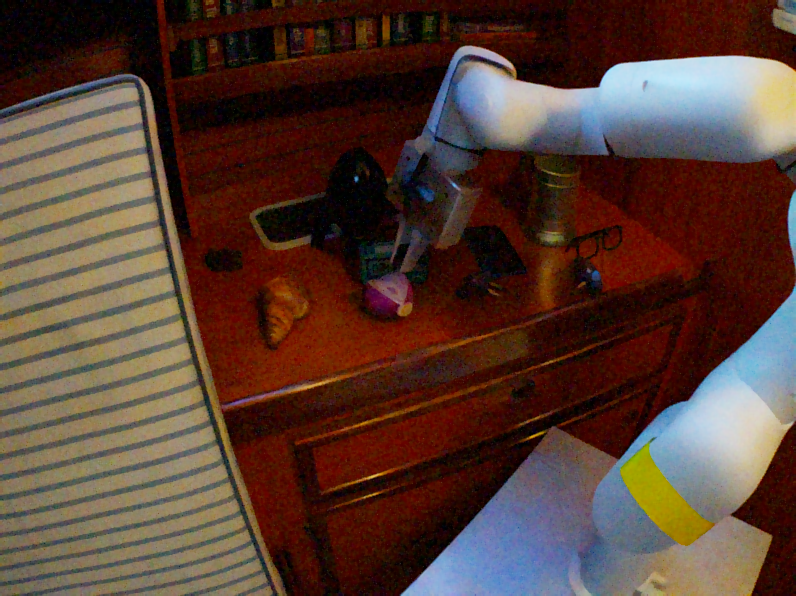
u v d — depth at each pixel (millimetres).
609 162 1136
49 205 433
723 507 376
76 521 490
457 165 664
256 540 583
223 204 1158
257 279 940
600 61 1067
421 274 914
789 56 657
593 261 984
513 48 1097
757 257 832
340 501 852
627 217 1117
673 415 523
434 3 990
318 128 1279
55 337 456
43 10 864
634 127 432
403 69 1036
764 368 389
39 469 467
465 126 630
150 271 485
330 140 1306
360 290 915
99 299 467
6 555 462
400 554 1022
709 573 667
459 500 988
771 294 817
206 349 800
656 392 1071
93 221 453
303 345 810
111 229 462
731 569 665
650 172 1031
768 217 790
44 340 452
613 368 958
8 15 824
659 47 907
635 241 1042
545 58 1138
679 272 890
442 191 689
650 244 1034
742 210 840
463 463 914
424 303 888
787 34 645
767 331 395
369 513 900
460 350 760
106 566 512
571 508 786
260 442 733
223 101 1144
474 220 1095
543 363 853
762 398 393
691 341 1027
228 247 1021
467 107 580
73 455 480
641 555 569
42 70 918
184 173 976
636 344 949
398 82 1328
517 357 818
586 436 1053
